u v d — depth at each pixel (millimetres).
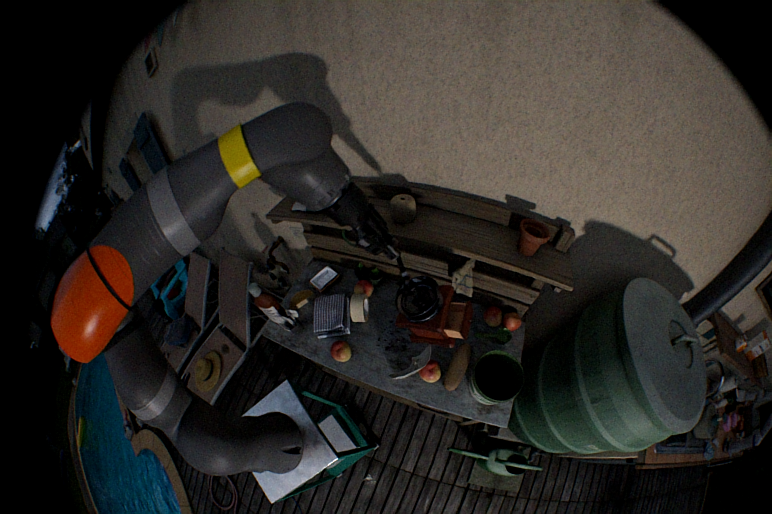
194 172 136
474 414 762
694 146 152
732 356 309
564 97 283
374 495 1249
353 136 552
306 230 939
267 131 165
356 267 980
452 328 537
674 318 378
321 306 890
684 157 199
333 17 180
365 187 685
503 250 598
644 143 258
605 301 542
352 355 864
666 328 363
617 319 437
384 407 1569
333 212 339
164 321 1847
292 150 201
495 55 253
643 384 328
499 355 776
